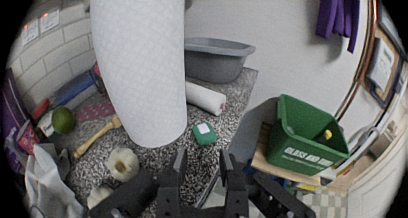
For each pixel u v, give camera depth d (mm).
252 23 393
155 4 70
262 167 431
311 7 217
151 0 65
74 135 159
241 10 376
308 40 311
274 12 319
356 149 313
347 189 555
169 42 105
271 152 410
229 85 356
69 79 249
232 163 102
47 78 142
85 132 174
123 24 66
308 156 305
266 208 59
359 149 318
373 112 193
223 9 405
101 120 208
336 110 371
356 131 314
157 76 115
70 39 183
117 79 98
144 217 93
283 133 327
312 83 397
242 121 724
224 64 301
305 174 372
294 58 390
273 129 503
